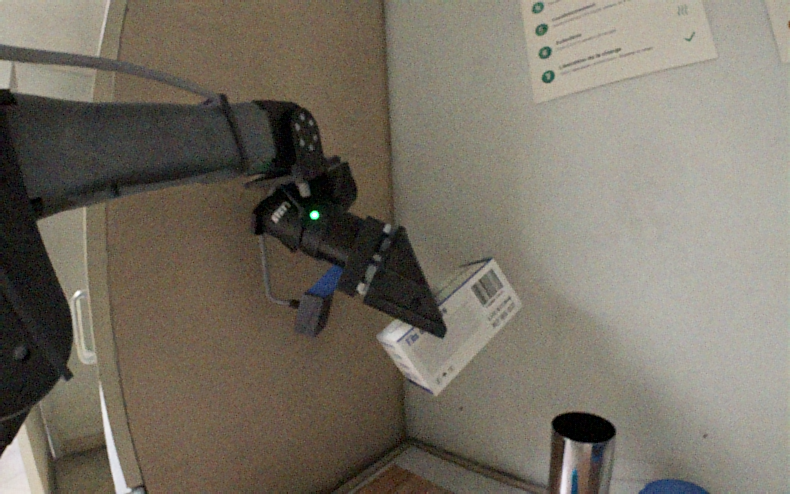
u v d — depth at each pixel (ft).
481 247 1.466
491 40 1.377
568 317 1.218
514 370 1.374
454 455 1.597
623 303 1.085
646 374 1.030
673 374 0.971
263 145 0.756
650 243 1.022
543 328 1.286
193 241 1.002
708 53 0.841
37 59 0.265
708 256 0.902
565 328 1.227
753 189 0.801
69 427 4.719
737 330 0.840
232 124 0.660
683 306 0.955
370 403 1.601
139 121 0.464
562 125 1.202
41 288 0.290
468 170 1.494
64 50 4.287
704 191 0.902
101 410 5.265
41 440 3.533
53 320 0.301
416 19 1.657
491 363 1.448
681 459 0.930
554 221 1.244
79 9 3.544
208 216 1.043
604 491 0.738
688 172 0.931
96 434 5.086
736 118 0.816
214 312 1.045
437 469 1.488
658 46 0.944
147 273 0.888
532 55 1.253
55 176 0.335
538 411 1.302
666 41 0.924
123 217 0.840
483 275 1.026
